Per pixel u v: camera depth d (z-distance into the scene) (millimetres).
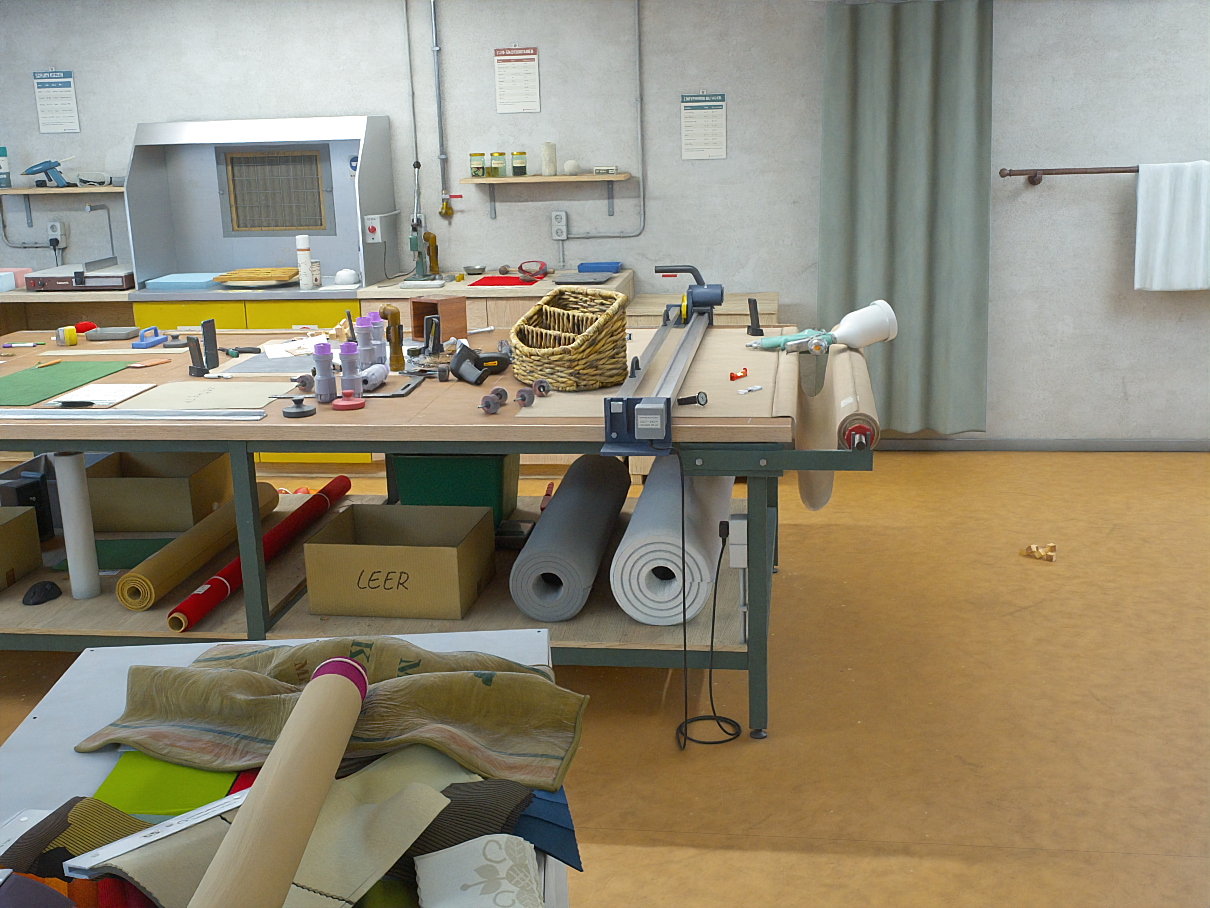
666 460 4551
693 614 3828
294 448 3744
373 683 2359
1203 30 6053
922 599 4746
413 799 1813
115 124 6867
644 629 3831
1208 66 6087
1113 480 6086
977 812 3346
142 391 4112
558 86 6510
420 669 2336
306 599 4154
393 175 6730
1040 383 6536
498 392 3772
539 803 1933
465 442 3669
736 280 6619
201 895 1419
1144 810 3331
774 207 6507
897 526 5546
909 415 6490
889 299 6468
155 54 6749
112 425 3704
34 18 6791
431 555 3907
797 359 4330
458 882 1727
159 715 2293
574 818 3378
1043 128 6248
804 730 3803
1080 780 3483
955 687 4044
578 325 4021
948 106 6162
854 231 6423
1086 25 6115
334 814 1892
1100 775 3505
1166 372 6441
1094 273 6375
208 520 4573
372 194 6417
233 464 3776
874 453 6669
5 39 6838
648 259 6654
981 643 4356
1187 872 3067
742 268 6601
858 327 4270
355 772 2058
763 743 3734
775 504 4982
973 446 6647
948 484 6108
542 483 6339
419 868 1749
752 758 3652
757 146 6448
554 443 3634
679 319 5004
